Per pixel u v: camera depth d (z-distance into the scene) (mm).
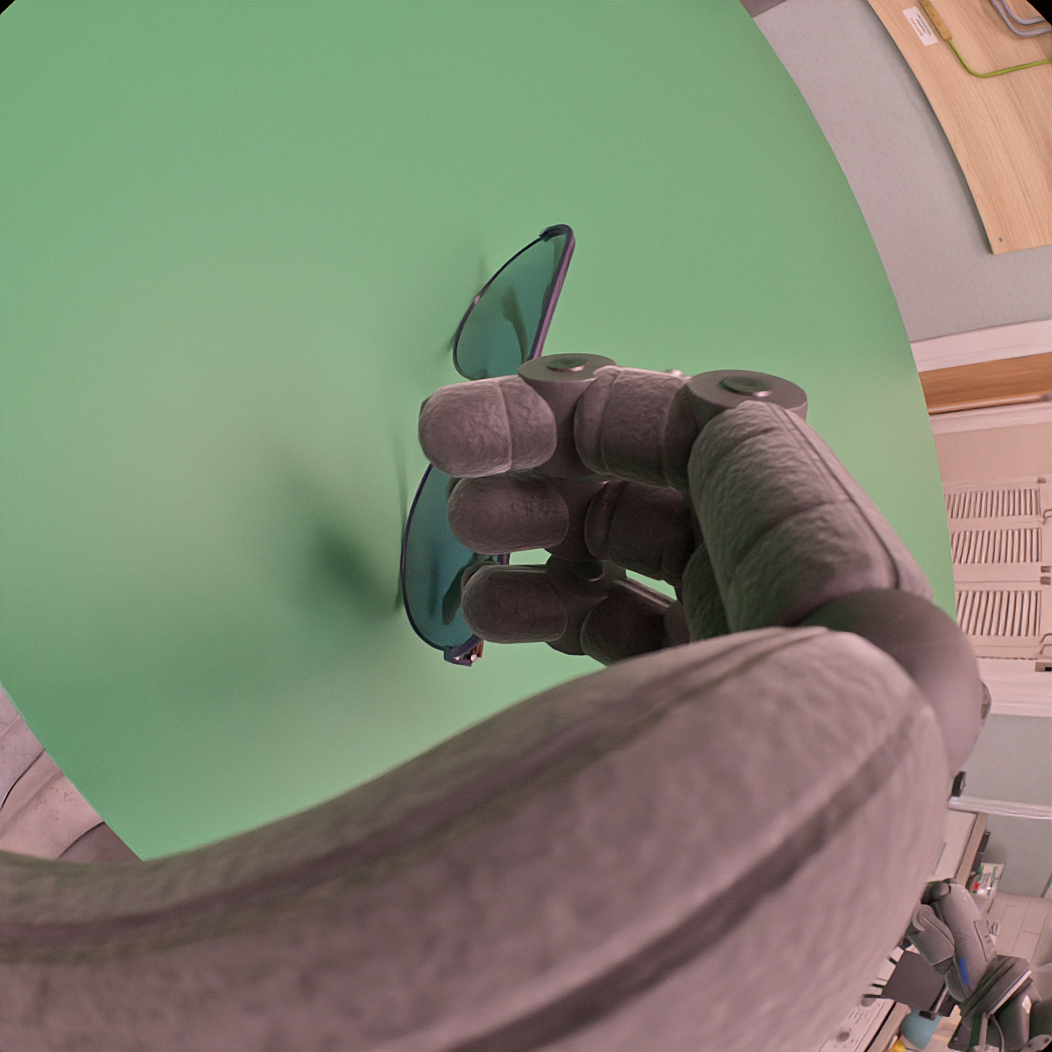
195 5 119
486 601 99
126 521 128
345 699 165
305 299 160
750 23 454
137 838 120
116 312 124
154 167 125
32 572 110
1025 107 396
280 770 151
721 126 336
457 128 195
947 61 447
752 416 58
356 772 165
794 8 572
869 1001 869
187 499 139
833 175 503
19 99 86
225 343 145
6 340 102
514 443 79
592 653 101
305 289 160
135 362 129
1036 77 341
